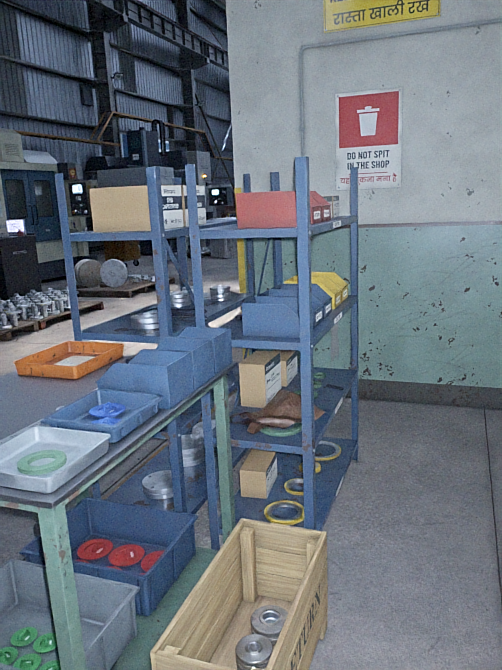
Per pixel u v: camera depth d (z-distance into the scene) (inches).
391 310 150.35
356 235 111.49
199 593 63.35
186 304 110.41
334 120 144.07
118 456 52.27
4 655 65.23
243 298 115.95
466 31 129.74
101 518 89.26
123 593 68.74
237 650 65.19
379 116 140.11
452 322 145.76
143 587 70.80
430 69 134.03
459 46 130.91
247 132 152.37
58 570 47.02
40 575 72.99
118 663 64.94
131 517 87.14
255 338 82.51
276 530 74.49
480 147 134.27
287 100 146.87
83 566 72.94
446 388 150.21
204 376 70.62
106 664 62.40
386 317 151.24
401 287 148.08
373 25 135.81
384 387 155.91
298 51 143.15
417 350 150.48
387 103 138.81
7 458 51.54
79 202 432.18
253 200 78.98
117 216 87.79
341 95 141.98
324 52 141.12
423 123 137.24
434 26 131.68
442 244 142.19
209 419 86.76
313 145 147.28
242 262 161.43
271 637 68.85
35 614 73.14
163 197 86.70
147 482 103.17
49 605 73.58
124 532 88.24
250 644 66.01
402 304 149.01
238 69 149.29
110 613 70.17
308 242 75.36
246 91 149.91
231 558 72.26
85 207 431.47
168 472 106.63
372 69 138.30
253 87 149.05
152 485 102.00
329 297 98.24
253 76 148.39
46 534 46.51
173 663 53.68
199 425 125.80
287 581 75.78
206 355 70.94
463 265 141.66
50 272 431.67
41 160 435.81
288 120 147.96
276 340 80.81
